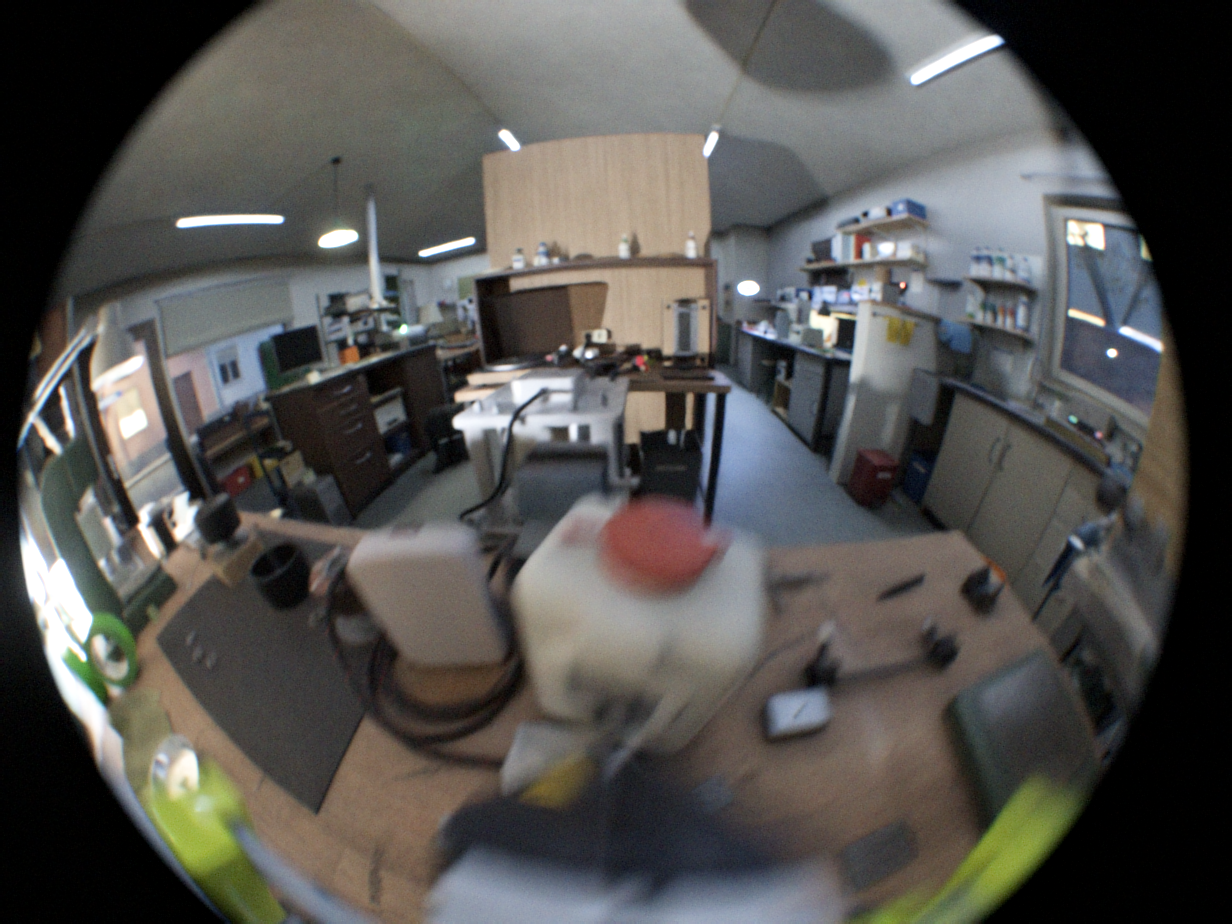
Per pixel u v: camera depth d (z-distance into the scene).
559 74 1.071
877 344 1.528
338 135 1.026
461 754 0.190
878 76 0.528
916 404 1.493
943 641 0.196
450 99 1.119
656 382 1.319
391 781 0.161
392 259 4.916
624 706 0.139
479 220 3.997
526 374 0.962
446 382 3.448
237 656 0.215
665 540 0.150
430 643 0.250
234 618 0.262
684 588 0.143
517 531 0.963
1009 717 0.094
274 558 0.303
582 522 0.181
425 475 2.419
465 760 0.185
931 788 0.102
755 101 1.221
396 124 1.195
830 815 0.124
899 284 1.944
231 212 1.072
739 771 0.176
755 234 4.739
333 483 1.705
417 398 2.552
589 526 0.168
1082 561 0.128
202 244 1.141
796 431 2.835
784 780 0.161
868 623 0.271
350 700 0.217
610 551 0.144
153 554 0.325
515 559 0.288
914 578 0.297
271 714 0.173
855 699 0.204
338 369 1.755
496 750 0.202
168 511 0.512
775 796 0.152
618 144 1.234
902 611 0.271
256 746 0.136
